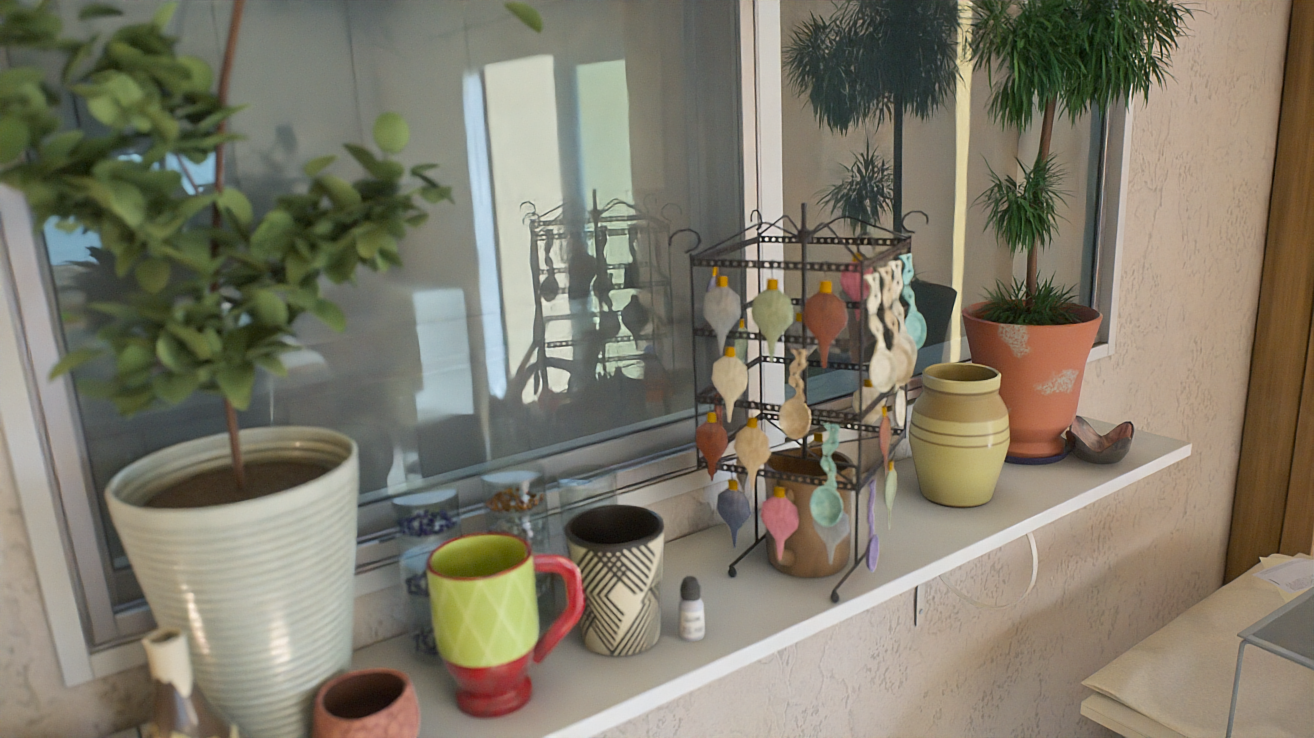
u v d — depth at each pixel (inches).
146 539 24.79
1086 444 50.22
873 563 36.42
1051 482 46.74
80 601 29.13
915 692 56.27
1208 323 69.05
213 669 26.43
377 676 28.59
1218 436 73.72
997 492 45.92
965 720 60.14
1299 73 67.79
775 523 35.93
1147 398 65.80
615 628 33.07
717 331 35.04
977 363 49.64
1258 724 47.62
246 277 26.47
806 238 35.87
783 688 49.23
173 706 24.23
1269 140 69.35
